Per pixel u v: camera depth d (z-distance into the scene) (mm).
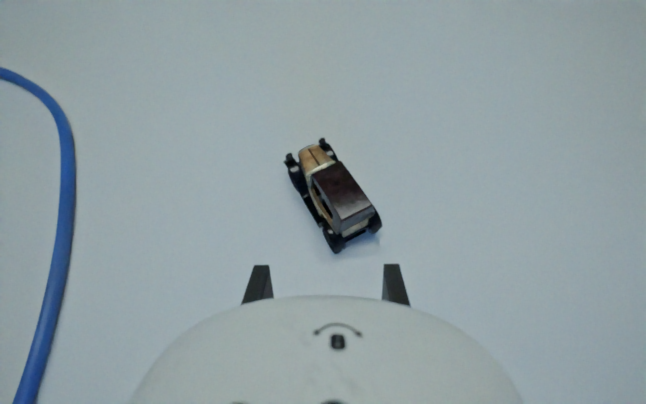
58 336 142
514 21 219
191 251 156
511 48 207
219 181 174
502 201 157
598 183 158
